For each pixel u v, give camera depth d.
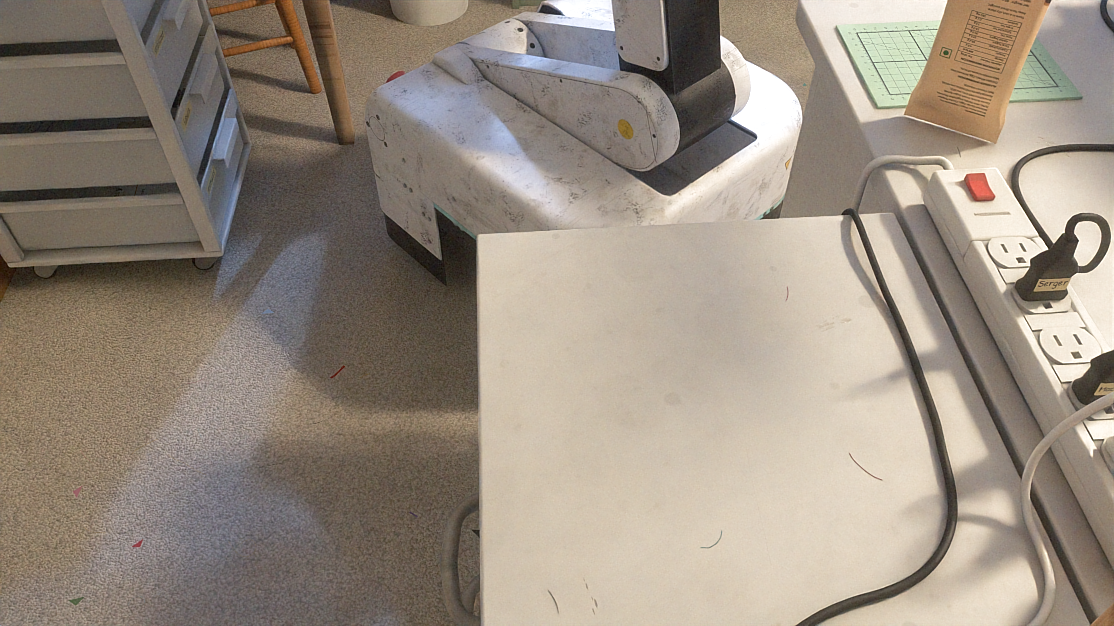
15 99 1.385
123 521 1.342
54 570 1.290
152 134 1.425
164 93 1.409
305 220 1.784
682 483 0.531
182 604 1.255
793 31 2.236
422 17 2.246
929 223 0.680
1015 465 0.548
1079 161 0.727
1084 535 0.506
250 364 1.541
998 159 0.730
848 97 0.790
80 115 1.415
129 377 1.524
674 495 0.526
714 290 0.635
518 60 1.386
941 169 0.722
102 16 1.295
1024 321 0.570
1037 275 0.565
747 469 0.537
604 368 0.589
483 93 1.418
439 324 1.598
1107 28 0.861
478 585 0.698
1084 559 0.497
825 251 0.660
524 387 0.579
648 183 1.515
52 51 1.549
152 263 1.707
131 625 1.235
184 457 1.416
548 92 1.340
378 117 1.444
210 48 1.618
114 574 1.285
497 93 1.417
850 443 0.549
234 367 1.536
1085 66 0.818
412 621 1.236
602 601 0.483
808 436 0.552
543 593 0.486
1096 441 0.512
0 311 1.628
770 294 0.632
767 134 1.341
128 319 1.612
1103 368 0.507
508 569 0.495
